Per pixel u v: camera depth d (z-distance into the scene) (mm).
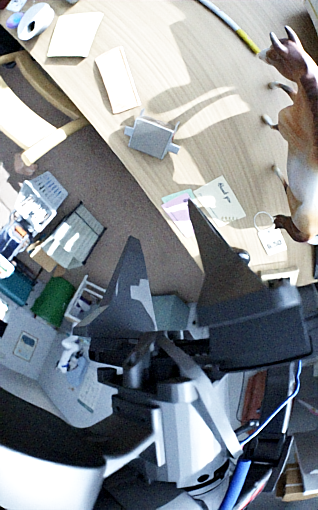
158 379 67
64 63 128
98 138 911
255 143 182
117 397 56
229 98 149
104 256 1923
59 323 2657
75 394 2056
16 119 201
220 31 80
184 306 2085
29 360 2840
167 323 1756
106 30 91
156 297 2115
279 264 332
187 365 51
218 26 74
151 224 1374
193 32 89
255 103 142
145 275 134
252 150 191
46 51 103
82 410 1761
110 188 1198
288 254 304
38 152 232
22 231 1607
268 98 131
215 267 66
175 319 1869
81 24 72
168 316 1814
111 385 59
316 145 69
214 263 67
